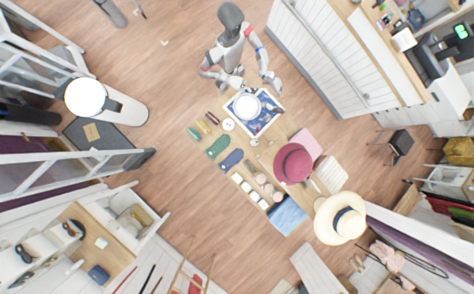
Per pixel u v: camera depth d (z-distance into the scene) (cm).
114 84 168.6
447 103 138.1
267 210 118.1
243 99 100.9
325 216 75.5
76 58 148.7
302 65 189.7
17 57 96.6
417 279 167.4
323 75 174.8
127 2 168.3
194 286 139.5
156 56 175.2
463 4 135.4
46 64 112.6
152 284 129.2
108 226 105.3
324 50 140.5
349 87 157.9
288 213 107.8
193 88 182.7
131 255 101.7
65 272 89.6
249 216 195.6
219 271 190.9
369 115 221.3
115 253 99.9
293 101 201.9
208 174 187.2
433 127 231.7
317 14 127.1
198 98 183.8
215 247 189.7
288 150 75.5
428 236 116.5
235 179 111.3
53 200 112.2
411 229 129.3
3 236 78.4
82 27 161.4
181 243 183.3
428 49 102.2
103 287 98.7
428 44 101.9
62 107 160.1
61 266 90.1
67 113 161.1
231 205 191.9
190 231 184.8
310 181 82.9
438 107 146.8
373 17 98.1
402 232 139.8
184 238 183.8
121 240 105.7
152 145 176.7
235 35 72.2
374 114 218.8
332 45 138.3
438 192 213.2
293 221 108.5
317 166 111.4
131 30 170.0
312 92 206.0
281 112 110.6
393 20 118.3
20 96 151.3
